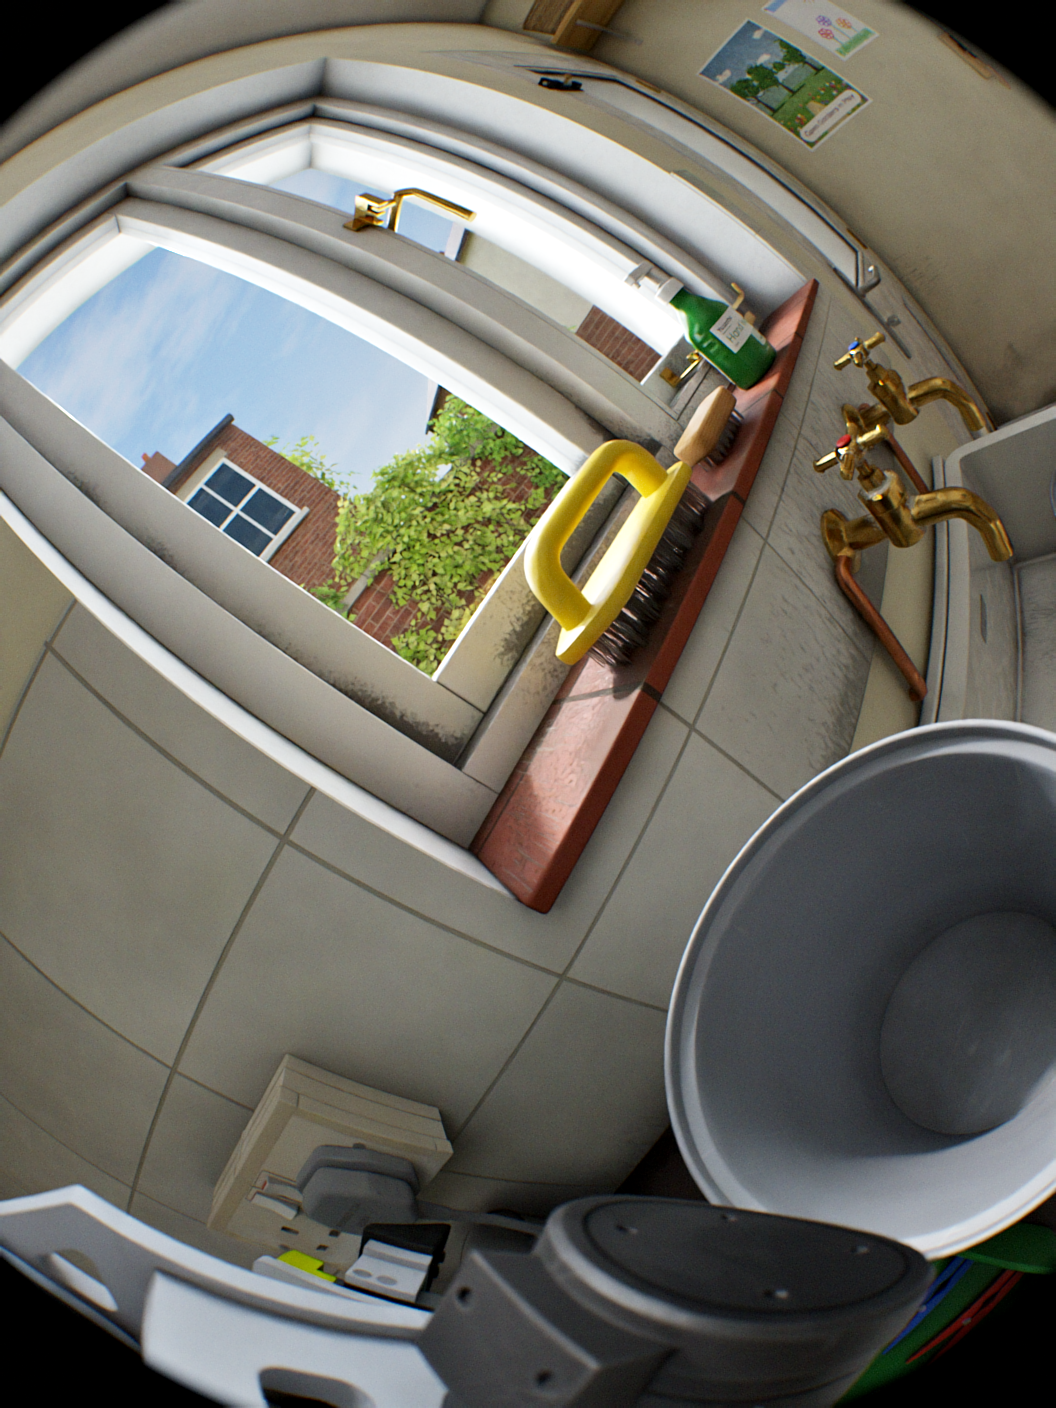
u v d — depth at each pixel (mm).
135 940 140
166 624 247
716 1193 68
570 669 348
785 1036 136
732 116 603
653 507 265
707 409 313
